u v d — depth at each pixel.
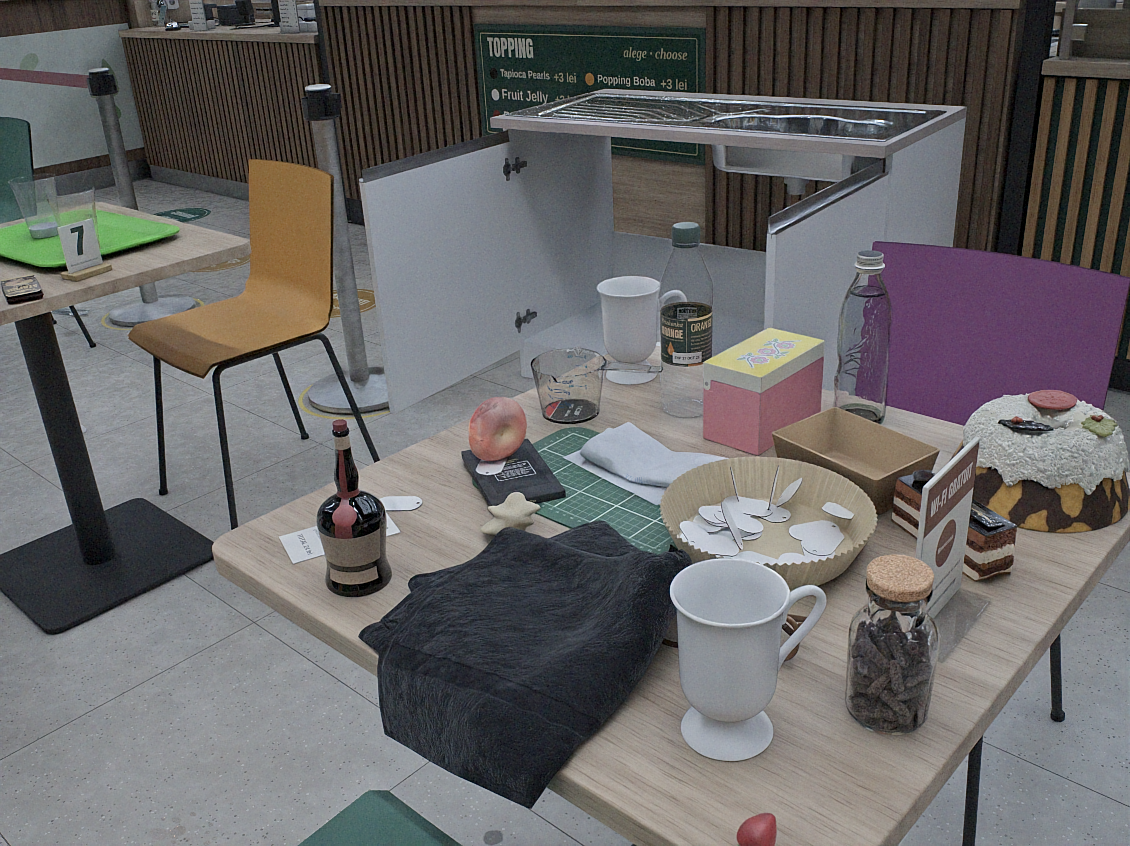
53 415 2.248
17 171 3.699
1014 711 1.829
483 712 0.772
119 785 1.783
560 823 1.658
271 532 1.070
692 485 1.052
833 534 1.000
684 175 3.791
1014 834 1.585
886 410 1.252
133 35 6.107
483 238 3.008
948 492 0.819
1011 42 2.875
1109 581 2.162
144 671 2.066
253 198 2.671
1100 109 2.790
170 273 2.023
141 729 1.911
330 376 3.354
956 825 1.608
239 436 3.042
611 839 1.623
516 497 1.043
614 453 1.134
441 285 2.909
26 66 5.985
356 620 0.923
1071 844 1.561
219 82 5.672
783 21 3.298
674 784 0.726
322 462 2.861
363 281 4.361
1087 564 0.938
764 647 0.704
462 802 1.710
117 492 2.765
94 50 6.241
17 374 3.602
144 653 2.120
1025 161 2.961
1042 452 0.984
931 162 2.588
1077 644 1.984
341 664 2.055
